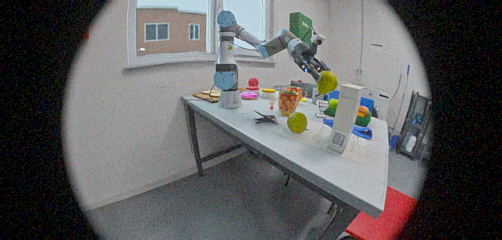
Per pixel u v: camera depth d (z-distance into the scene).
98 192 0.716
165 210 0.882
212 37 1.071
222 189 1.147
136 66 0.707
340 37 2.099
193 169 1.289
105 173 0.749
